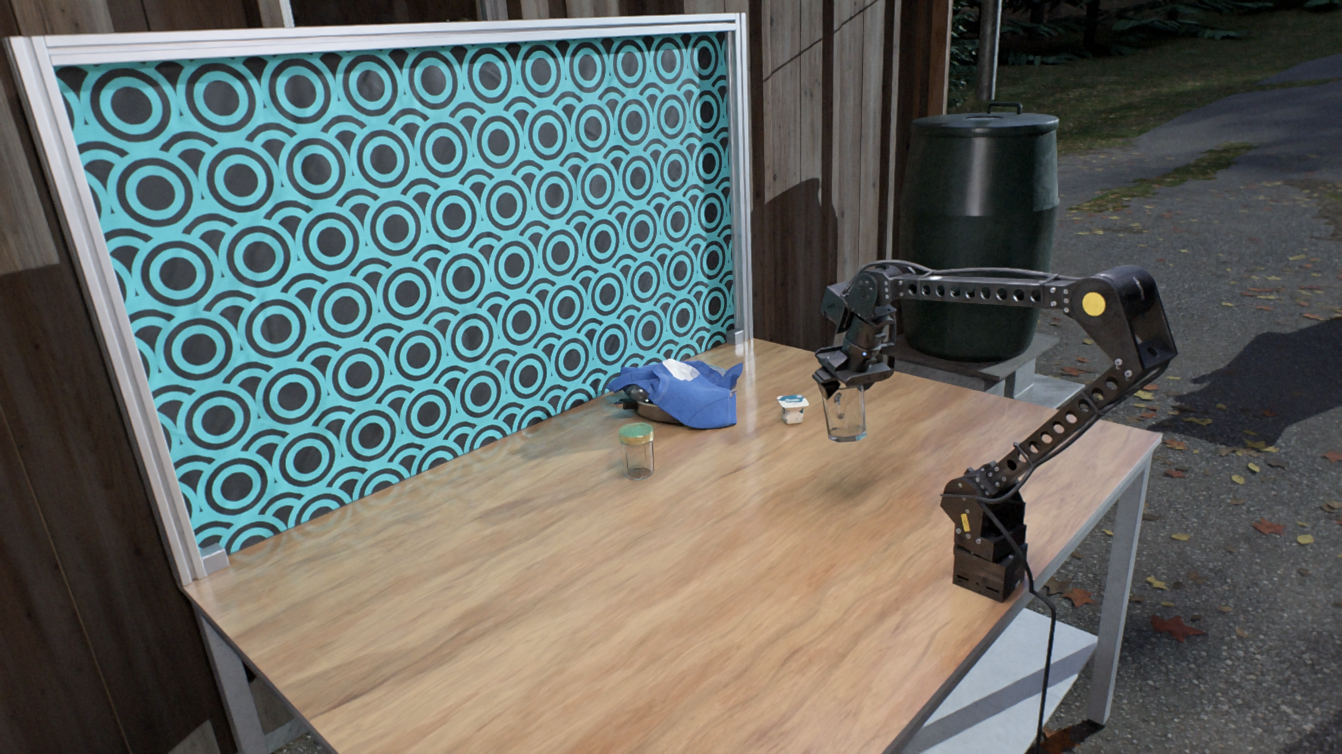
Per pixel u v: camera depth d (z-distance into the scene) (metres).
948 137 3.050
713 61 2.232
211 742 2.045
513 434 2.007
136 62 1.312
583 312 2.088
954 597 1.347
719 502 1.662
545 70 1.858
